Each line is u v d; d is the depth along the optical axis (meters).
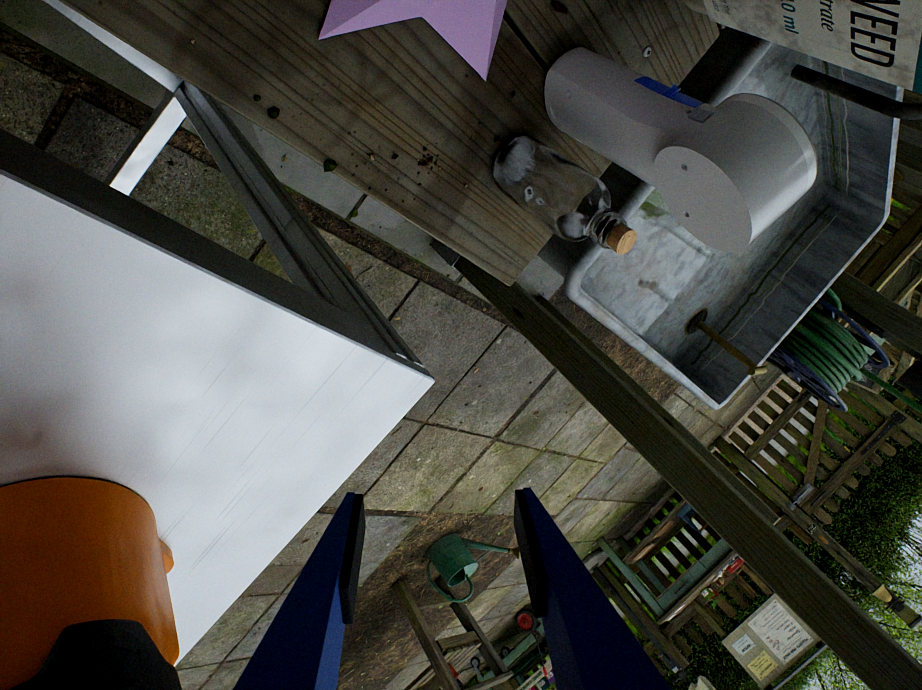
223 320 0.310
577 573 0.109
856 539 9.159
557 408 2.647
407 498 2.392
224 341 0.319
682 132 0.266
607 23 0.332
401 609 3.193
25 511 0.288
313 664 0.087
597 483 3.678
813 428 4.401
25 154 0.237
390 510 2.390
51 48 0.842
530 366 2.279
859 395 4.265
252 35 0.233
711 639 9.932
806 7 0.250
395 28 0.266
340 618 0.110
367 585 2.734
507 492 2.935
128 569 0.308
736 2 0.286
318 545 0.118
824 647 3.939
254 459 0.393
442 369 1.967
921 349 1.206
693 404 3.813
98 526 0.307
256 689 0.082
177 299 0.286
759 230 0.259
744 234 0.261
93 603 0.275
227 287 0.298
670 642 4.612
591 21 0.325
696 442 1.569
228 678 2.561
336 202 1.328
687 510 4.388
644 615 4.769
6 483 0.291
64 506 0.300
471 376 2.089
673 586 4.187
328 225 1.366
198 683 2.432
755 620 4.252
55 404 0.280
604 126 0.307
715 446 4.821
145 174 1.049
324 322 0.363
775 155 0.245
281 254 0.553
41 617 0.258
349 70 0.267
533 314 1.335
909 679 0.777
